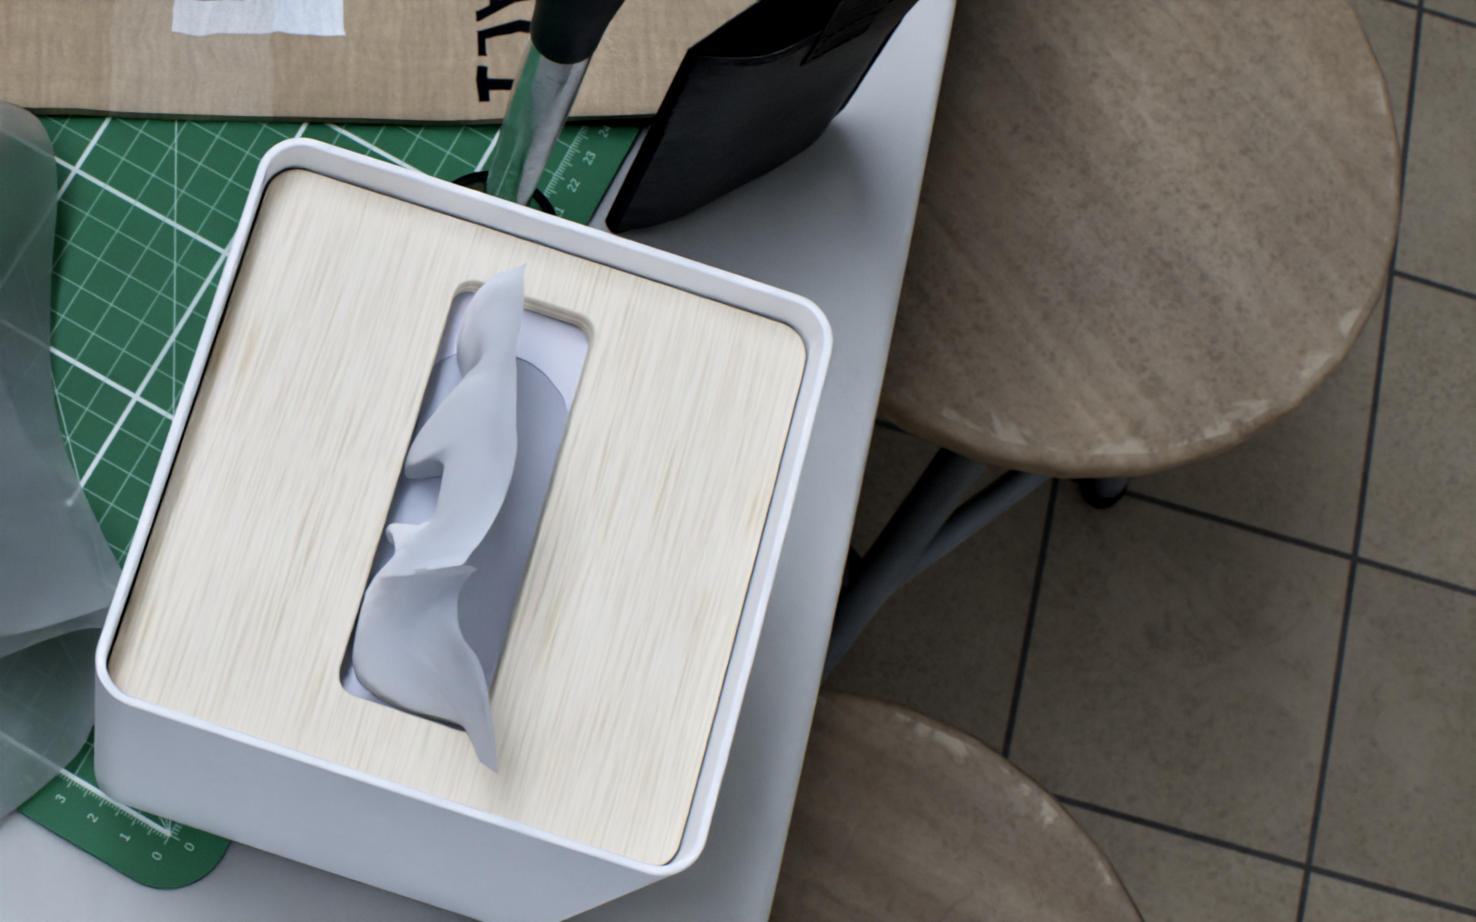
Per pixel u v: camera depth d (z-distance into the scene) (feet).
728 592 1.617
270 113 2.201
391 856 1.819
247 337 1.654
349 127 2.214
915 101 2.235
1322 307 3.161
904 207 2.205
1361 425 4.700
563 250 1.682
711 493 1.635
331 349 1.654
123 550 2.101
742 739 2.066
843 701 3.008
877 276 2.186
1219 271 3.174
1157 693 4.545
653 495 1.634
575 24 1.687
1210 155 3.222
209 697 1.587
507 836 1.563
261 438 1.635
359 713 1.587
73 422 2.133
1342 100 3.248
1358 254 3.183
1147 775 4.501
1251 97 3.247
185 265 2.175
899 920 2.931
